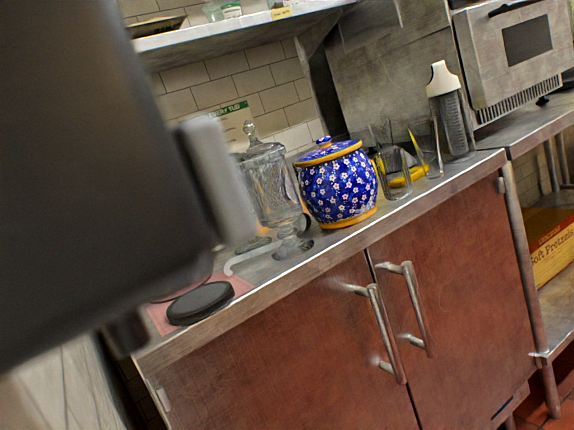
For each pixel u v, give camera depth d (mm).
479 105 1091
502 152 987
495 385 1072
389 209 840
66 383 328
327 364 793
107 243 107
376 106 1390
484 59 1058
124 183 108
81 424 306
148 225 112
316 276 737
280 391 743
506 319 1080
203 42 1085
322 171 791
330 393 801
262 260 806
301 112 1535
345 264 801
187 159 131
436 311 941
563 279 1523
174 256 116
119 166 107
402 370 811
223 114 1379
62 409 269
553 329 1297
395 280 871
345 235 780
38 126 98
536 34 1163
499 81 1094
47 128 99
